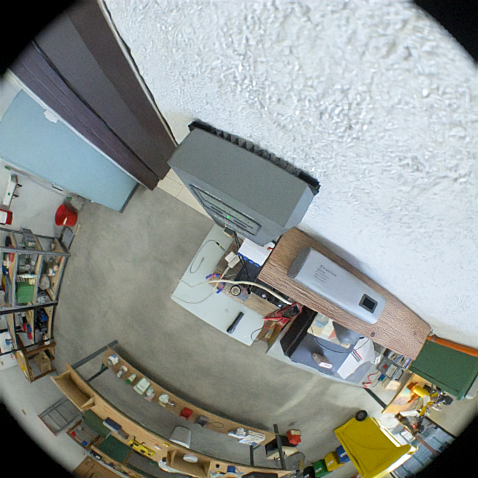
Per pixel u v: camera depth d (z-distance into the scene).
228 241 0.963
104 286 1.656
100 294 1.644
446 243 0.077
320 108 0.073
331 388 1.522
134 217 1.743
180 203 1.757
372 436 0.847
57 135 0.587
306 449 1.347
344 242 0.217
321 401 1.499
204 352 1.592
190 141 0.136
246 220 0.187
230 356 1.589
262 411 1.494
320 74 0.052
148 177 1.570
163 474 0.811
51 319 1.477
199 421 1.285
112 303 1.636
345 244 0.221
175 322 1.626
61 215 1.586
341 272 0.222
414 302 0.221
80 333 1.571
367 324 0.260
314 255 0.224
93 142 0.791
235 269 0.924
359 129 0.068
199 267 0.948
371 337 0.257
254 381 1.552
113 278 1.668
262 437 1.188
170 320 1.628
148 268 1.685
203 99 0.109
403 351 0.249
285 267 0.272
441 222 0.070
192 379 1.549
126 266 1.685
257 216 0.141
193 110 0.131
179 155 0.134
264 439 1.247
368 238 0.165
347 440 1.052
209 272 0.945
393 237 0.131
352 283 0.219
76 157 0.852
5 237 0.713
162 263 1.691
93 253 1.697
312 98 0.069
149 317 1.628
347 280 0.220
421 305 0.205
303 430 1.428
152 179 1.648
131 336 1.597
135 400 1.475
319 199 0.163
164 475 0.794
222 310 0.923
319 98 0.066
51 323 1.476
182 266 1.689
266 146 0.134
